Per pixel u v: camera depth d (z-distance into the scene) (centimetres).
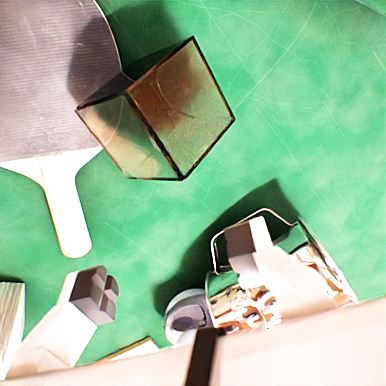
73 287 12.1
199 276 42.5
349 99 36.5
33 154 28.6
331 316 6.8
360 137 39.3
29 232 33.5
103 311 12.0
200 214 38.1
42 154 28.8
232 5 28.8
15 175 30.5
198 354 7.1
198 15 28.4
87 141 29.5
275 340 6.8
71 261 36.4
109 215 35.0
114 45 26.9
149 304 42.4
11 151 28.0
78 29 25.7
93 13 25.5
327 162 39.7
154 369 7.3
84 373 8.0
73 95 27.6
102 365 8.0
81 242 32.3
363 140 39.7
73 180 30.6
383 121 39.2
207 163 35.4
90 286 11.8
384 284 55.4
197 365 6.8
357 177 42.2
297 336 6.7
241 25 29.8
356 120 38.0
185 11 28.0
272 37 31.0
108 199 34.2
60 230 31.3
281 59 32.3
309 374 6.0
